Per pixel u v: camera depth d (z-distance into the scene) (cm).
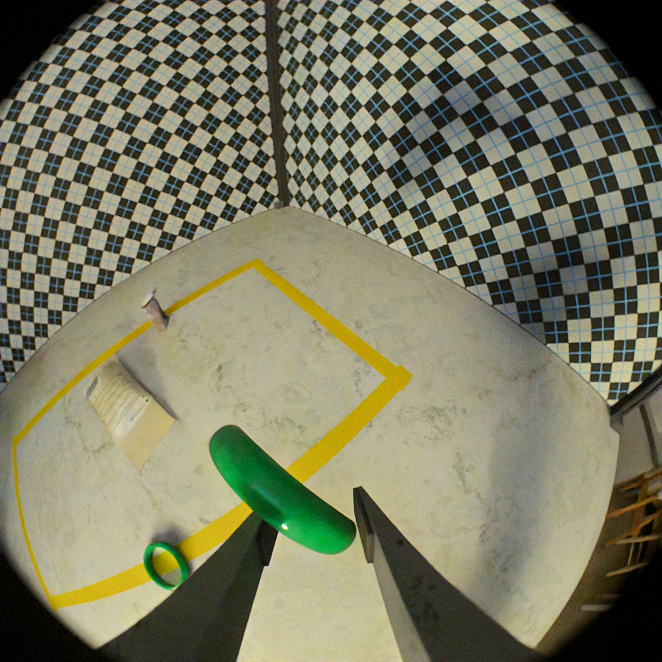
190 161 48.9
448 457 25.3
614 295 19.3
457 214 39.4
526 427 26.2
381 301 44.9
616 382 22.1
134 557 13.3
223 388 32.5
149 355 36.2
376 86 31.7
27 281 26.1
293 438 28.0
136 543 15.0
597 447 19.8
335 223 69.2
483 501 20.5
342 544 5.2
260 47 33.5
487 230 36.3
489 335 38.8
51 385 28.6
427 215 45.0
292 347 37.7
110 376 27.9
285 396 32.0
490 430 27.0
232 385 32.9
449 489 22.4
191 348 37.4
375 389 32.6
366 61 27.9
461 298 45.8
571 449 21.6
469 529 18.3
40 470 15.3
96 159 28.3
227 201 65.9
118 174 35.8
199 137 45.7
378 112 36.3
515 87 14.8
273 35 30.7
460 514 19.9
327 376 34.1
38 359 32.8
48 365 32.1
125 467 22.3
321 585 15.4
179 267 55.6
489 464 23.7
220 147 52.2
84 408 27.1
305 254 56.6
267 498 5.0
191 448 26.0
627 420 32.3
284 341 38.5
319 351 37.2
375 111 36.6
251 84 42.6
